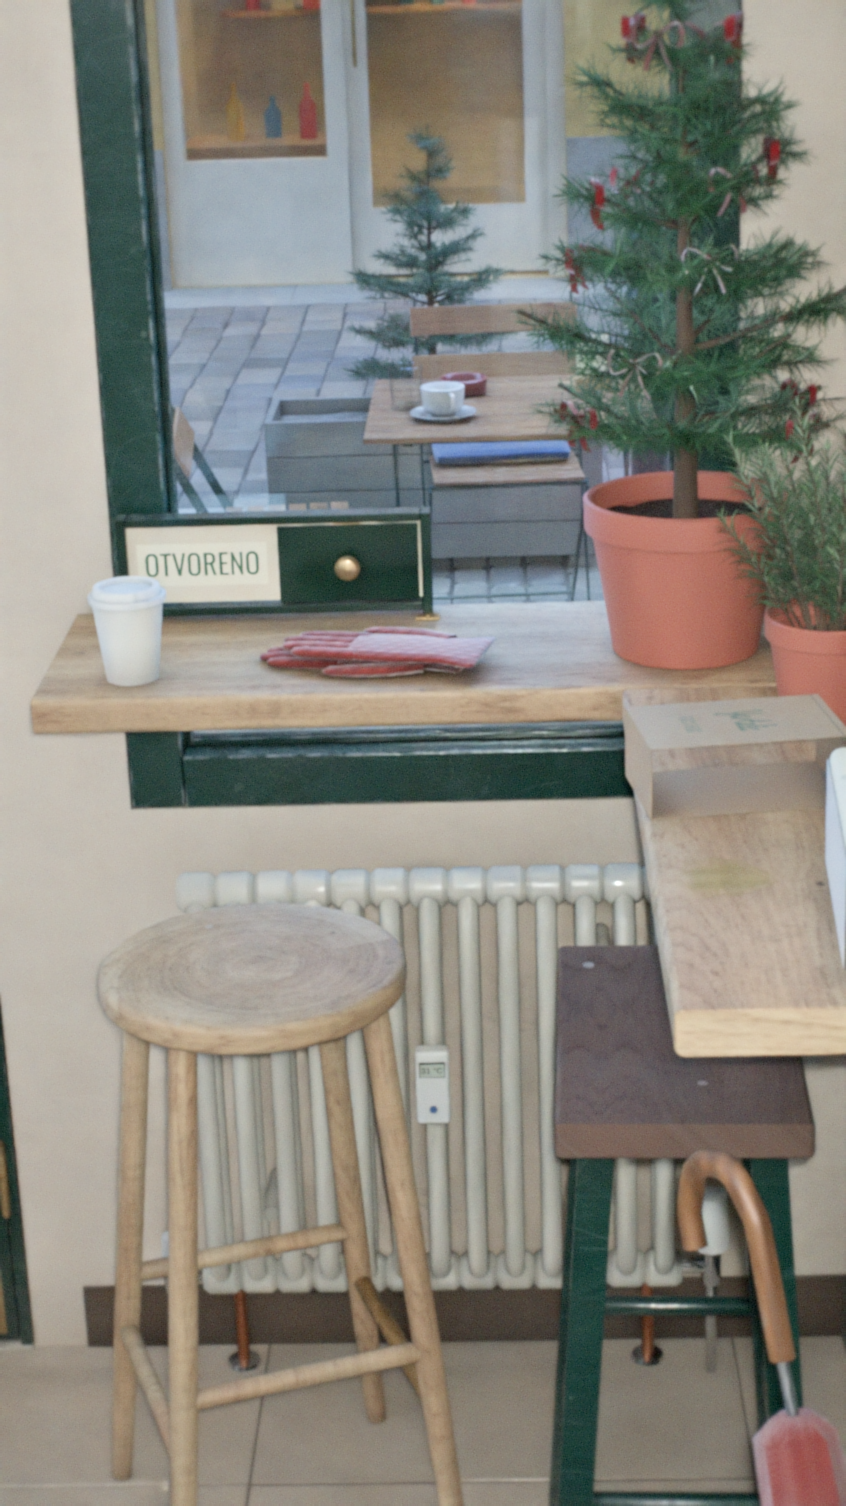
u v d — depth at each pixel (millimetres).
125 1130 2811
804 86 2720
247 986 2619
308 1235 2954
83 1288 3246
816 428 2552
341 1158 2917
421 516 2847
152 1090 3153
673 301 2746
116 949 2714
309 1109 3157
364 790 3010
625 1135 2307
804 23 2698
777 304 2800
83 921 3077
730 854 2174
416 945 3077
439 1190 3042
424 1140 3168
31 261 2805
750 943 1997
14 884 3063
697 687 2617
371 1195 3053
